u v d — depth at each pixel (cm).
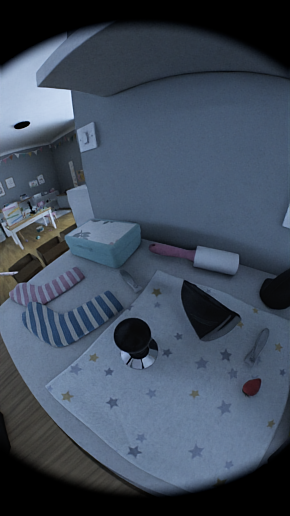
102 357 18.8
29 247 232.4
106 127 29.9
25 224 223.5
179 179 31.0
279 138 14.2
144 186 36.8
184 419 11.0
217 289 27.8
